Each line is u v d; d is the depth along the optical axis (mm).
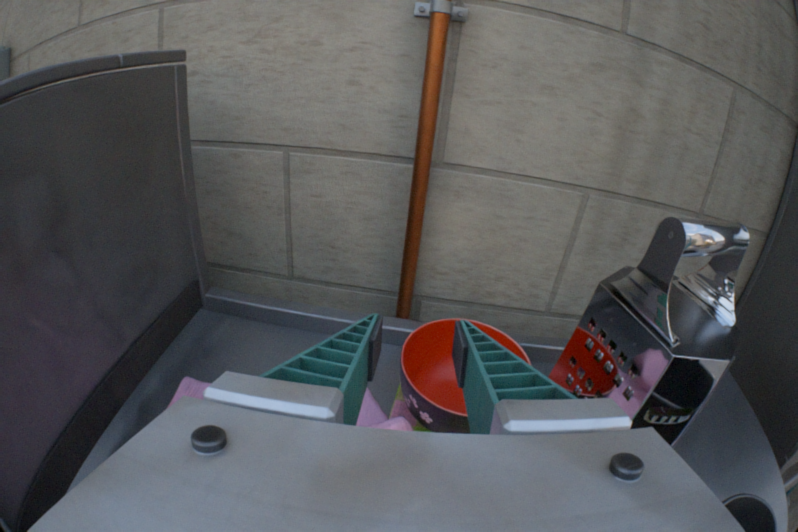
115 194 232
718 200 419
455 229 491
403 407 314
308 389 77
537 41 367
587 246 481
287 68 411
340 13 375
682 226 153
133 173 248
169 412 56
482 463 52
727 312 186
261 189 492
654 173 419
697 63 340
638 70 362
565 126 410
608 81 376
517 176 447
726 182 404
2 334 129
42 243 165
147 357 284
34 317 159
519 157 435
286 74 414
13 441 120
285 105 433
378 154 454
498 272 515
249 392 72
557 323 547
